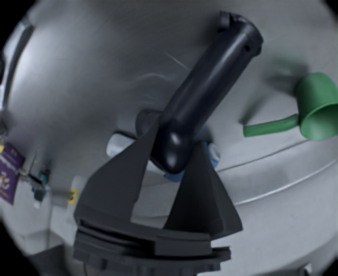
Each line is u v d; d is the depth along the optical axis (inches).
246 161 11.19
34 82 3.84
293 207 7.74
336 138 7.42
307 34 2.91
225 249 2.21
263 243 7.18
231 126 7.60
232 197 10.07
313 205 6.68
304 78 4.47
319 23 2.10
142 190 13.98
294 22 2.72
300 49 3.65
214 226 2.56
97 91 5.27
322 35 2.53
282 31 3.26
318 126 5.11
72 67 4.08
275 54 4.17
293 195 8.36
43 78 3.92
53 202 20.21
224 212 2.70
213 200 2.95
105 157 9.49
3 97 2.86
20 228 8.01
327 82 3.18
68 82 4.57
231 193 10.32
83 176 12.60
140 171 2.29
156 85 5.43
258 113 6.87
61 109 5.63
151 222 12.28
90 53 3.86
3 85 2.27
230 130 7.87
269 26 3.25
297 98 5.21
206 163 3.81
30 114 5.28
